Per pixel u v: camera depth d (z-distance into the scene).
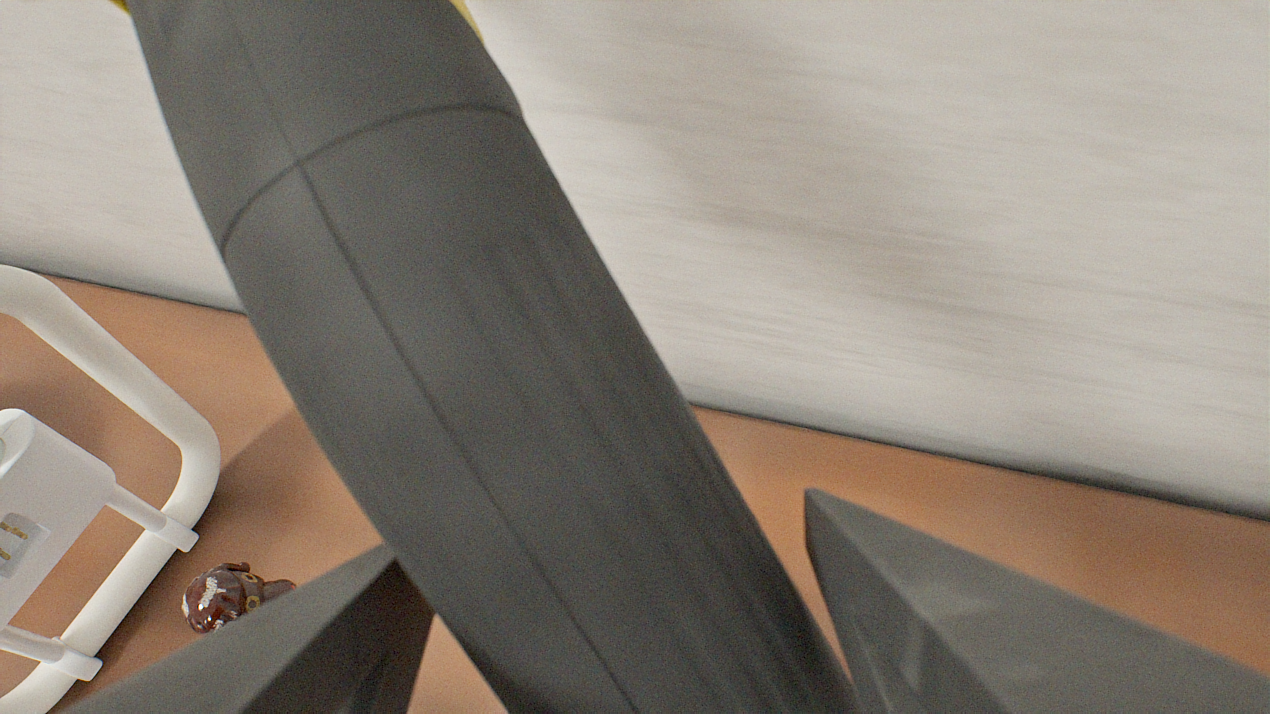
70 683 0.399
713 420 0.447
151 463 0.465
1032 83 0.247
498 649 0.093
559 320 0.088
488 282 0.085
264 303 0.088
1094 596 0.387
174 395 0.395
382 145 0.085
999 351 0.363
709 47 0.267
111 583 0.412
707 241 0.352
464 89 0.092
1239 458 0.383
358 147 0.084
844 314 0.370
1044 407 0.390
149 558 0.419
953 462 0.424
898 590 0.081
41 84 0.383
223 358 0.495
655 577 0.090
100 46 0.348
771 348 0.410
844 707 0.106
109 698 0.075
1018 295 0.329
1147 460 0.405
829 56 0.258
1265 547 0.390
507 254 0.086
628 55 0.279
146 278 0.537
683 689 0.092
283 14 0.088
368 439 0.086
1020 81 0.248
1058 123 0.257
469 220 0.085
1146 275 0.301
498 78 0.103
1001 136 0.266
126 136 0.402
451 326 0.083
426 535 0.089
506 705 0.101
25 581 0.350
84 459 0.359
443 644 0.402
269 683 0.077
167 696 0.075
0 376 0.503
